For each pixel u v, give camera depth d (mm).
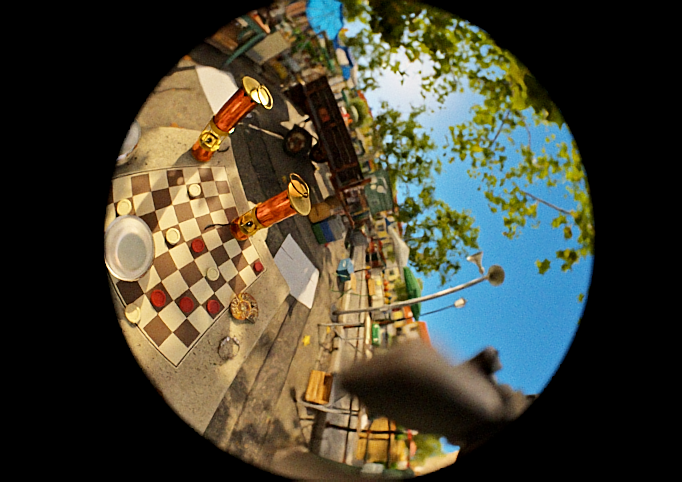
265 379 638
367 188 7602
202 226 225
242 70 692
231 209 326
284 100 1989
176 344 79
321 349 1539
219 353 162
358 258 5065
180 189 160
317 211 2243
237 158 967
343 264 3086
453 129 2042
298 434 429
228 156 311
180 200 163
